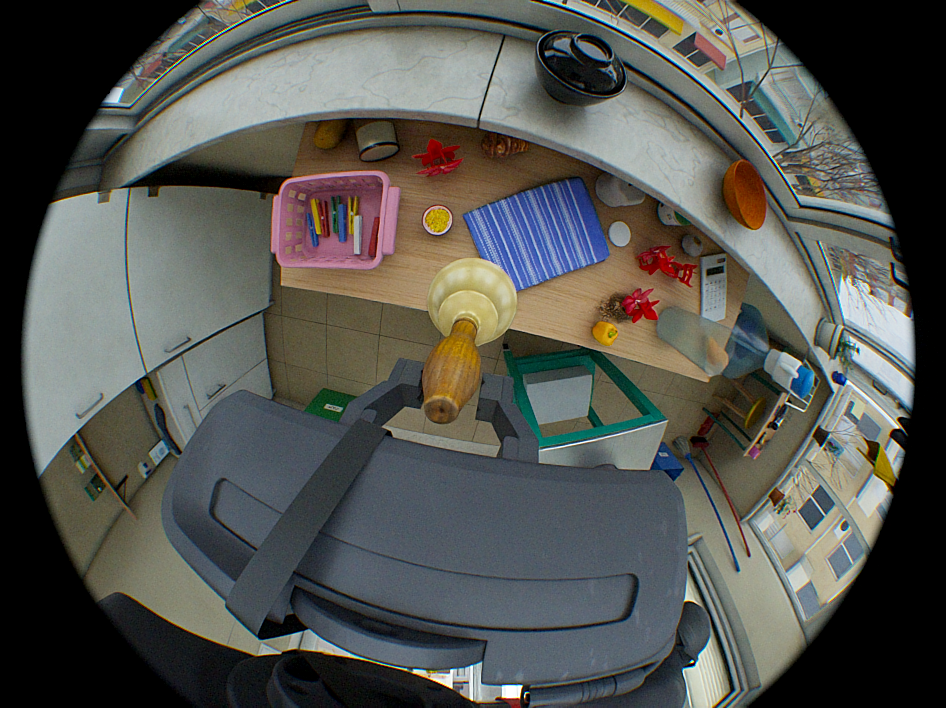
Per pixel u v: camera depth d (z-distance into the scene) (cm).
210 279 68.7
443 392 8.9
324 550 5.3
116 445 35.2
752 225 21.2
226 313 83.9
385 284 46.1
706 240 39.6
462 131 33.9
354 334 134.6
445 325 18.4
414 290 46.7
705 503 131.4
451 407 8.8
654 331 49.9
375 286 46.2
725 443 158.5
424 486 7.0
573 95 16.1
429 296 22.4
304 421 8.0
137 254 29.1
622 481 7.2
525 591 5.0
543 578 5.1
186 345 61.9
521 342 137.1
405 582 5.0
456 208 40.3
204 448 6.0
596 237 40.2
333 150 34.0
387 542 5.6
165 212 34.8
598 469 7.7
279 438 7.3
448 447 169.1
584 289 46.4
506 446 9.0
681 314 47.9
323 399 139.5
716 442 170.0
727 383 152.2
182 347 59.8
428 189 38.7
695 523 114.1
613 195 33.8
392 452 7.6
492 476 7.4
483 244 42.1
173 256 45.6
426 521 6.2
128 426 45.3
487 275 20.4
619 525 6.1
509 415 10.1
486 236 41.6
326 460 6.8
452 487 7.0
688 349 51.8
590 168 36.1
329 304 126.9
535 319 49.2
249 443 6.9
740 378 150.8
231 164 54.7
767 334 119.4
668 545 5.3
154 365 45.5
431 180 38.0
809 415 72.8
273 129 35.6
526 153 35.6
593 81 13.6
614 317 48.7
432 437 165.2
